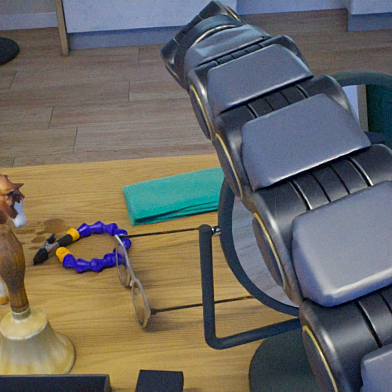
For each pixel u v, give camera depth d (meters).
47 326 0.680
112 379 0.685
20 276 0.643
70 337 0.735
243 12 3.782
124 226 0.896
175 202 0.905
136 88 3.061
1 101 3.012
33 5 3.697
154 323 0.747
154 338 0.728
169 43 0.484
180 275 0.811
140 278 0.809
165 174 0.997
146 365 0.698
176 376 0.634
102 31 3.439
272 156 0.308
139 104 2.928
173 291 0.788
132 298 0.761
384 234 0.273
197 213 0.910
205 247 0.535
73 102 2.972
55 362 0.686
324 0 3.773
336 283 0.266
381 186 0.284
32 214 0.928
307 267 0.274
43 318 0.680
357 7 3.393
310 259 0.274
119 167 1.018
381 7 3.400
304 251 0.276
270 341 0.699
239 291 0.783
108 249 0.858
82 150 2.625
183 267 0.822
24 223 0.722
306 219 0.282
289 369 0.663
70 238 0.863
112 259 0.820
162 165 1.018
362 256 0.270
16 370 0.675
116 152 2.601
